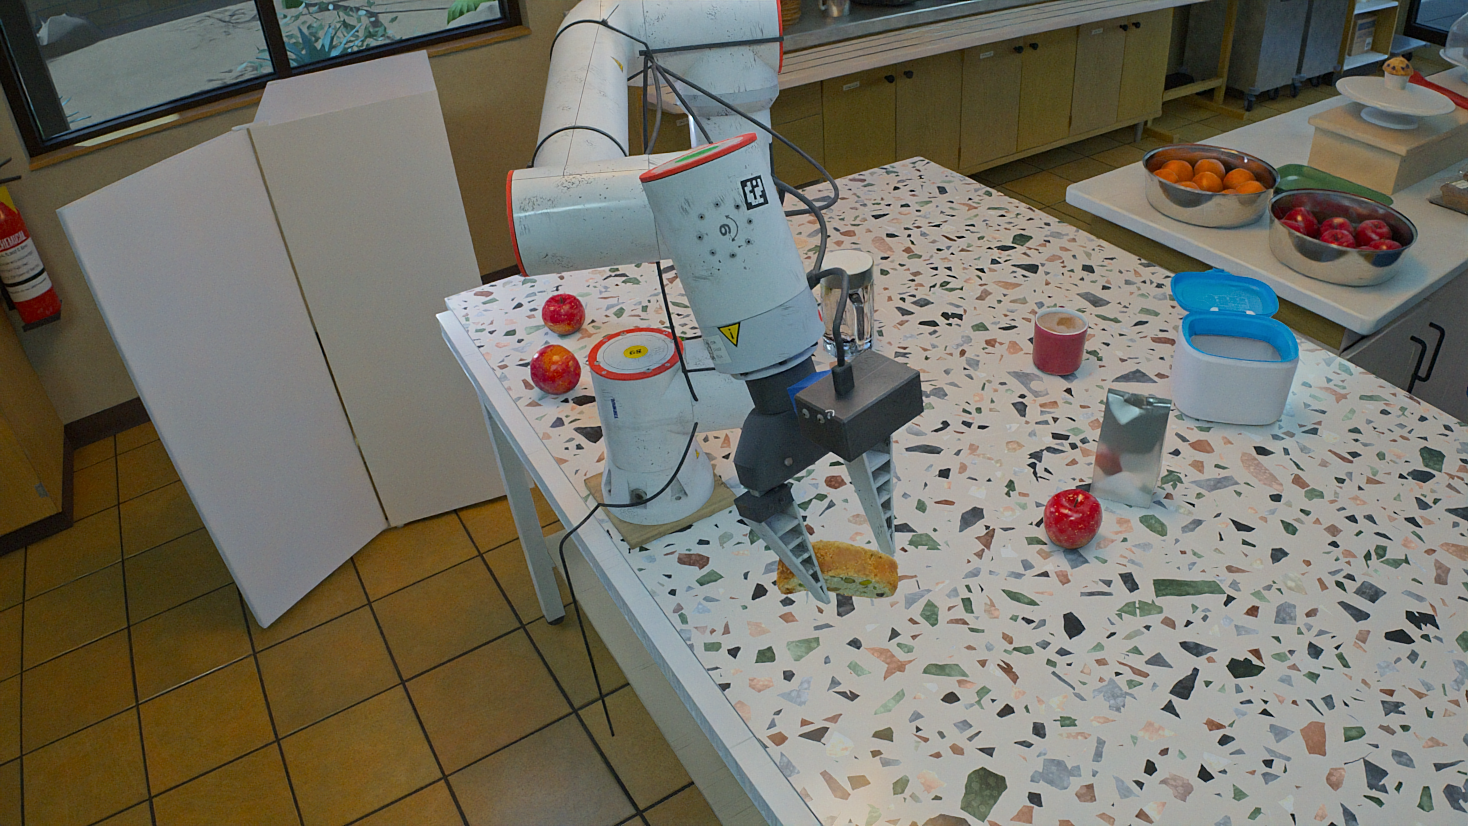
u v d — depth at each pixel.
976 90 3.855
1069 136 4.324
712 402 1.136
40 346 2.747
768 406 0.638
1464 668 0.960
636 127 3.114
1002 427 1.367
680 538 1.207
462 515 2.605
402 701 2.080
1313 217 1.768
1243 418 1.321
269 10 2.789
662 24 0.940
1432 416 1.339
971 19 3.582
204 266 1.884
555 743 1.983
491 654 2.191
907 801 0.889
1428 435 1.302
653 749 1.965
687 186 0.565
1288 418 1.353
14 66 2.448
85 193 2.640
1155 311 1.619
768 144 1.045
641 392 1.112
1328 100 2.521
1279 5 4.808
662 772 1.917
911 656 1.035
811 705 0.988
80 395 2.893
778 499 0.645
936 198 2.047
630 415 1.130
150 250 1.764
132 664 2.171
